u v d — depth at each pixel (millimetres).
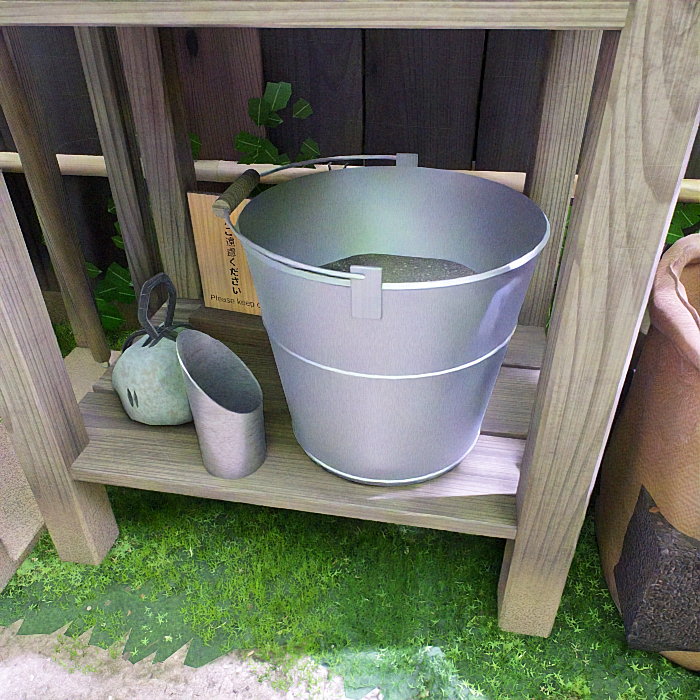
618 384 477
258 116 927
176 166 861
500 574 698
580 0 349
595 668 640
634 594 596
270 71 907
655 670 634
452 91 877
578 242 425
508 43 831
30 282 581
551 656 646
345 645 662
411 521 616
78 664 654
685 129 372
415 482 637
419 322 491
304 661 654
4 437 922
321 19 378
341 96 907
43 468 665
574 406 496
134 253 994
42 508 706
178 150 855
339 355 526
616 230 412
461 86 872
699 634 586
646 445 600
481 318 512
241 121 957
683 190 867
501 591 674
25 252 571
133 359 673
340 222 717
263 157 965
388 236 733
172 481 652
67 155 1027
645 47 352
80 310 974
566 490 546
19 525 783
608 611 692
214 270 854
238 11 384
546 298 867
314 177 682
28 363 589
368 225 727
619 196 400
